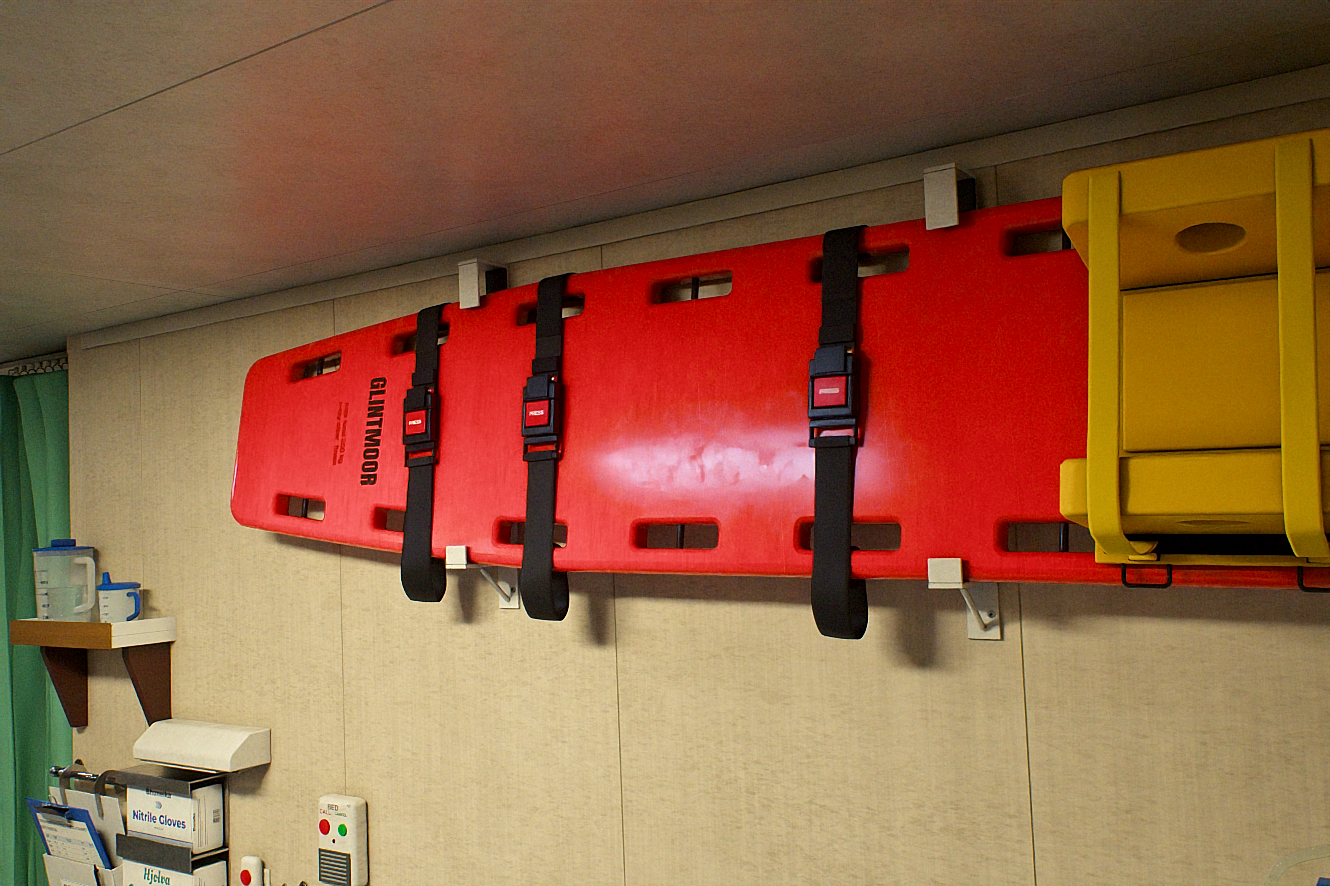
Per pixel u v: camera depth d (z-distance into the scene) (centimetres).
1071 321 130.7
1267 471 101.5
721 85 122.3
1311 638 123.3
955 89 126.4
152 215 163.9
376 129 131.8
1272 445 115.3
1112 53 118.0
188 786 218.2
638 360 164.1
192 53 109.0
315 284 213.2
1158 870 131.2
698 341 158.9
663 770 168.9
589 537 163.8
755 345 153.6
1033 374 132.1
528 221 175.2
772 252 154.6
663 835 168.6
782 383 150.4
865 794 151.2
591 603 176.9
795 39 111.1
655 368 162.2
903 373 141.1
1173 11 108.3
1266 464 101.6
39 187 148.8
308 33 105.6
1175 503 105.2
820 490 144.2
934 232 141.9
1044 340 132.1
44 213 160.8
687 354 159.6
